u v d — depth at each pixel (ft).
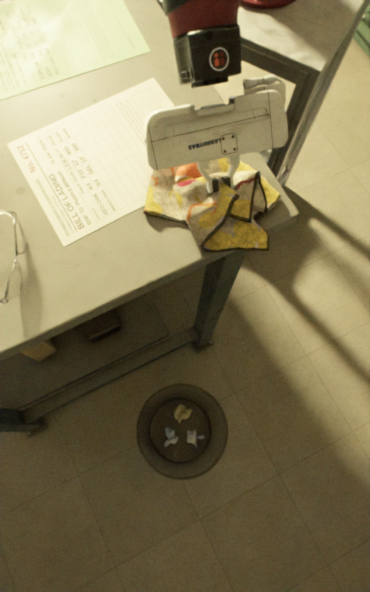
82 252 1.939
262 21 2.677
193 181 1.920
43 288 1.882
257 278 5.083
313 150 5.675
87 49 2.322
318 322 4.921
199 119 1.718
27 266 1.914
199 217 1.879
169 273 1.914
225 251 1.987
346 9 2.720
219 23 1.498
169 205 2.003
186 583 4.081
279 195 2.002
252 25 2.666
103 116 2.180
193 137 1.741
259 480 4.379
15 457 4.417
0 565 4.107
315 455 4.463
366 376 4.731
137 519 4.250
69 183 2.051
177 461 4.415
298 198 5.437
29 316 1.841
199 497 4.321
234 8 1.515
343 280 5.090
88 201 2.021
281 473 4.403
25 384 3.992
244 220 1.864
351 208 5.402
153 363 4.746
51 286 1.886
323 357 4.792
